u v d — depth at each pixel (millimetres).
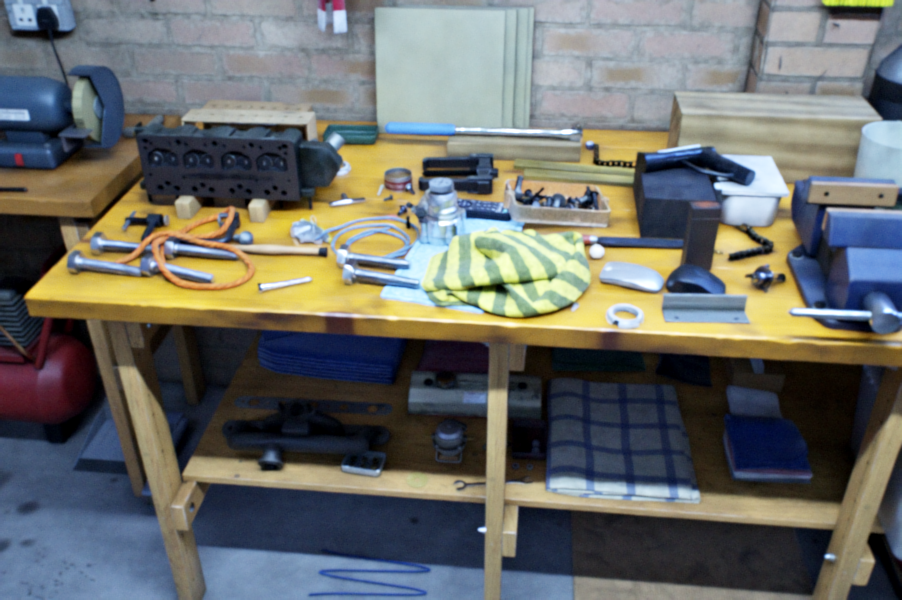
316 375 2145
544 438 1951
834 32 1856
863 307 1339
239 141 1667
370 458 1901
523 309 1411
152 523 2227
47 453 2451
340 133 2112
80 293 1500
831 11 1838
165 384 2715
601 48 2035
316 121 2189
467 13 1984
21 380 2294
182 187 1733
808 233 1546
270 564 2113
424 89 2063
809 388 2104
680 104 1847
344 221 1725
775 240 1650
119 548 2158
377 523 2223
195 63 2162
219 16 2094
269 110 2039
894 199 1462
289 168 1685
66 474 2379
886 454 1539
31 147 1924
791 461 1817
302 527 2213
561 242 1511
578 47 2039
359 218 1736
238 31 2107
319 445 1862
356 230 1692
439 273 1527
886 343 1363
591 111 2118
